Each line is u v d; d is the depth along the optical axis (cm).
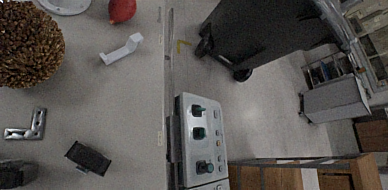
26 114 25.0
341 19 100.2
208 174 40.7
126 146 33.0
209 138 44.6
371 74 232.4
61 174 25.3
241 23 114.4
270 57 136.1
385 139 348.5
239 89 180.8
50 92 28.2
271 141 184.1
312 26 98.5
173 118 42.2
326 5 94.2
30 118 25.2
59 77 29.8
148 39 44.2
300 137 224.7
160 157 36.1
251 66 153.9
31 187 22.3
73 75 31.4
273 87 222.5
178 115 43.7
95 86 33.3
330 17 81.8
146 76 40.5
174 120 42.2
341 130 347.9
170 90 46.2
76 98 30.5
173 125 41.6
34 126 24.9
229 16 118.0
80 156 21.1
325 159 94.9
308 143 233.7
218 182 41.9
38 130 25.1
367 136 383.1
